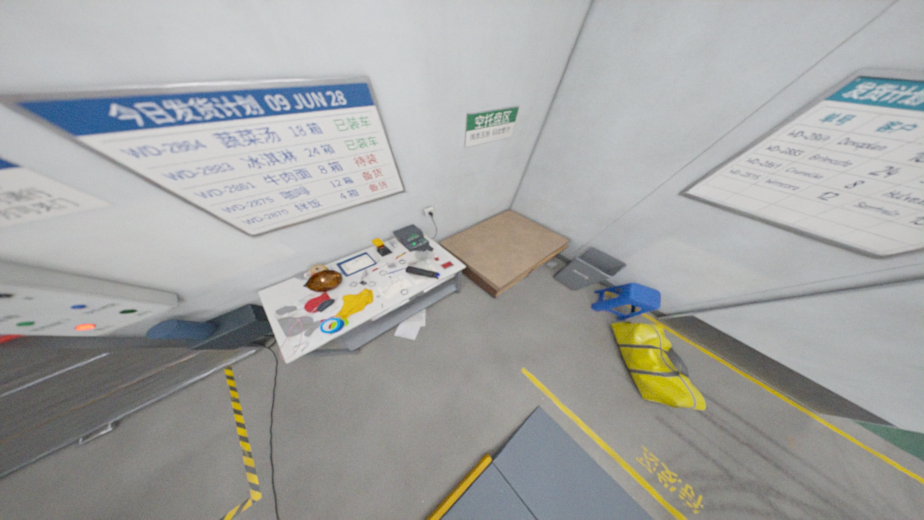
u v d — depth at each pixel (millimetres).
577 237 2078
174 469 1220
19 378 841
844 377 1251
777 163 939
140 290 850
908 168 748
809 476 1290
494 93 1110
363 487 1197
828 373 1296
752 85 860
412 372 1611
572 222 1997
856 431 1452
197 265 931
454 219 1957
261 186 818
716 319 1574
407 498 1174
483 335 1829
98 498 1137
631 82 1101
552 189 1909
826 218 944
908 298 905
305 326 1111
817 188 909
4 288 578
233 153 695
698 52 899
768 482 1266
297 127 737
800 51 750
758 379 1660
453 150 1264
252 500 1150
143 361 1118
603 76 1163
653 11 911
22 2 379
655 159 1241
